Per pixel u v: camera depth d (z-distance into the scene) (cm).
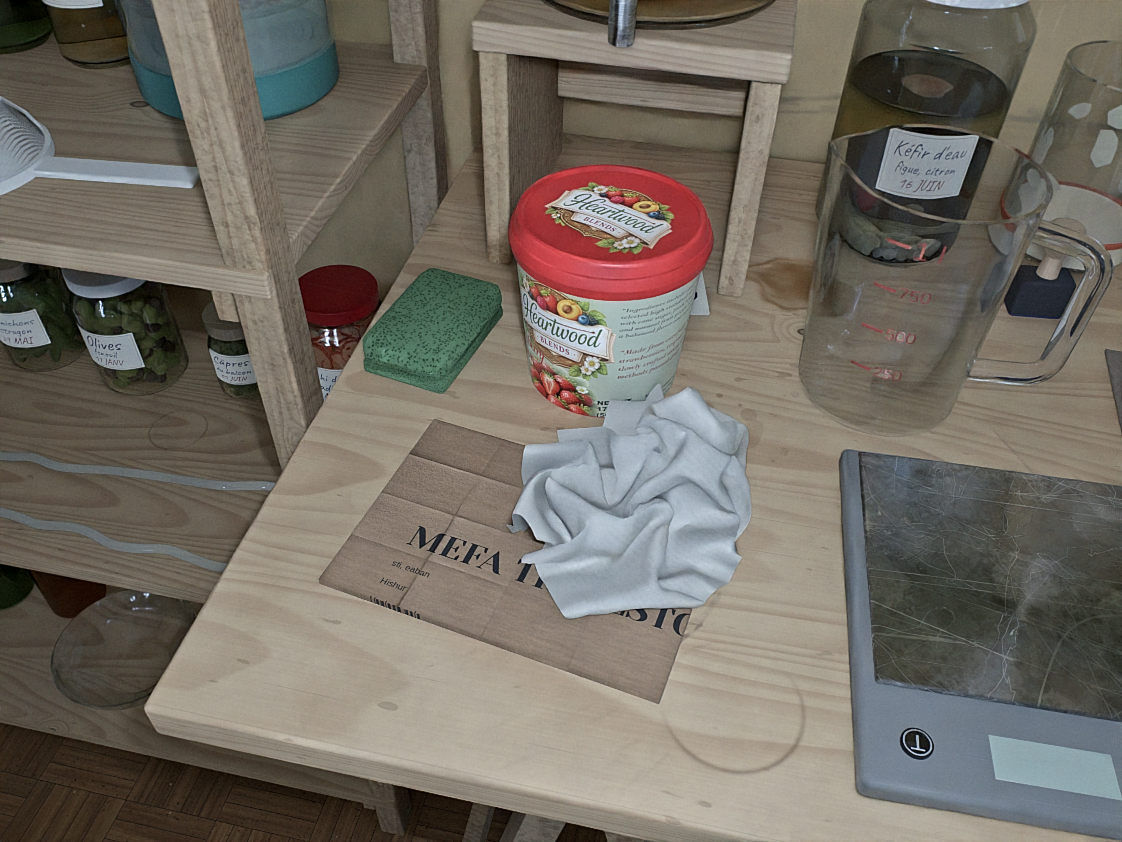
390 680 43.1
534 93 65.8
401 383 57.9
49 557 84.7
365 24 80.6
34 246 57.7
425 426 55.2
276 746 41.5
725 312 63.9
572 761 40.4
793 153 80.6
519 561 47.6
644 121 81.4
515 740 41.1
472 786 40.2
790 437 55.2
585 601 44.0
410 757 40.4
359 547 48.0
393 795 105.1
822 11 72.3
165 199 61.3
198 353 105.8
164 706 41.9
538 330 53.2
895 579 45.3
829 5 71.9
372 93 73.3
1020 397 58.3
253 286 56.2
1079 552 46.8
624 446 47.8
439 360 55.8
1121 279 67.8
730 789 39.7
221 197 52.7
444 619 45.0
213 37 46.2
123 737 110.6
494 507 50.1
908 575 45.5
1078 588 45.2
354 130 68.8
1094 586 45.3
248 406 99.7
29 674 116.3
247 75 49.8
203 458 94.1
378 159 89.5
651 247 49.3
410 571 47.0
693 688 43.1
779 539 49.6
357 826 113.6
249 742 41.8
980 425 56.3
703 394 57.8
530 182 69.2
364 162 67.6
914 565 46.0
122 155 65.4
